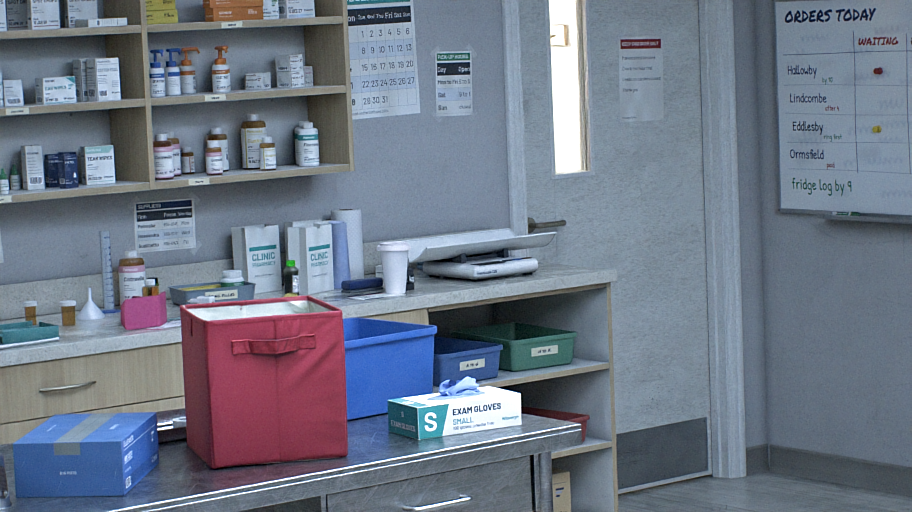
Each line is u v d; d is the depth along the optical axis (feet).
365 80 24.427
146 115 22.011
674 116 27.523
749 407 28.218
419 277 24.023
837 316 27.325
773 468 28.353
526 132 26.145
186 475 14.351
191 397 14.976
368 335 17.028
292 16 23.249
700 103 27.771
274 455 14.590
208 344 14.389
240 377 14.463
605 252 26.975
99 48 22.449
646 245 27.364
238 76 23.439
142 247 22.896
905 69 26.079
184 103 22.269
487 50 25.416
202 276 23.251
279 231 23.882
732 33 27.601
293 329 14.526
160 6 22.535
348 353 15.944
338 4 23.375
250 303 15.342
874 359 26.935
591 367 24.021
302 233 22.932
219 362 14.414
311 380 14.598
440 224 25.155
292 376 14.560
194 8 23.077
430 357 16.455
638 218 27.262
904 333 26.538
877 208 26.606
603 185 26.897
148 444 14.480
